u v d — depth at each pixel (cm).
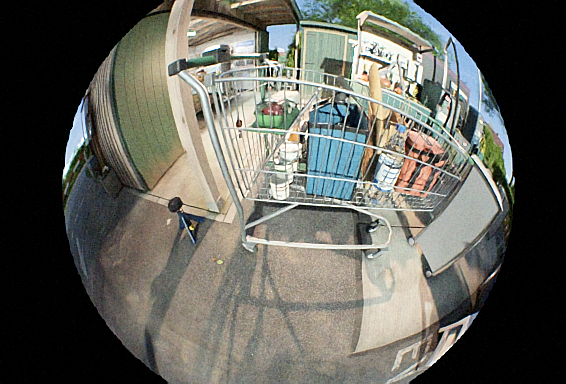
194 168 86.8
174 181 140.1
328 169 50.9
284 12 191.7
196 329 54.2
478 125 79.5
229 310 68.6
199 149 81.0
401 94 128.9
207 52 31.7
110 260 61.2
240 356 46.7
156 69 79.7
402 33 78.1
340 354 48.2
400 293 71.6
